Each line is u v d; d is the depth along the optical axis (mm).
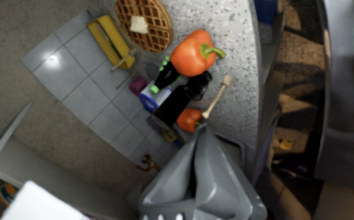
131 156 763
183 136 863
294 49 755
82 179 612
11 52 365
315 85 774
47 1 398
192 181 91
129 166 778
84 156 603
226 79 283
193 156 95
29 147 449
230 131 443
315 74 730
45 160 481
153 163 775
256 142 384
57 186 407
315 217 659
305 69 773
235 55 243
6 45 349
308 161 1224
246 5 168
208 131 102
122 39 466
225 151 90
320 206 684
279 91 851
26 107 398
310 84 802
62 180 466
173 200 76
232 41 227
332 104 167
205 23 238
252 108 304
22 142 430
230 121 404
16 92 398
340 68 130
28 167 357
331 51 130
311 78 771
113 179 726
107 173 695
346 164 189
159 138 871
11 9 331
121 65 567
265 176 1710
